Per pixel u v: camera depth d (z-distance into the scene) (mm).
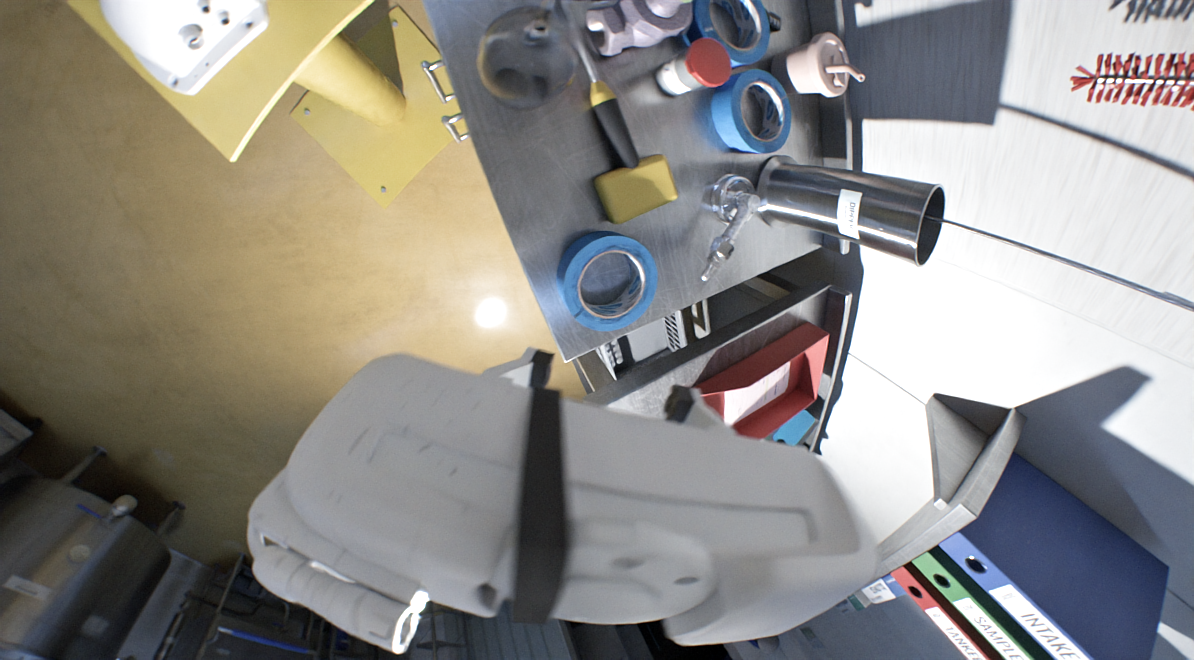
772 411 641
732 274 451
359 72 368
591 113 268
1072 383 181
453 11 162
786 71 273
